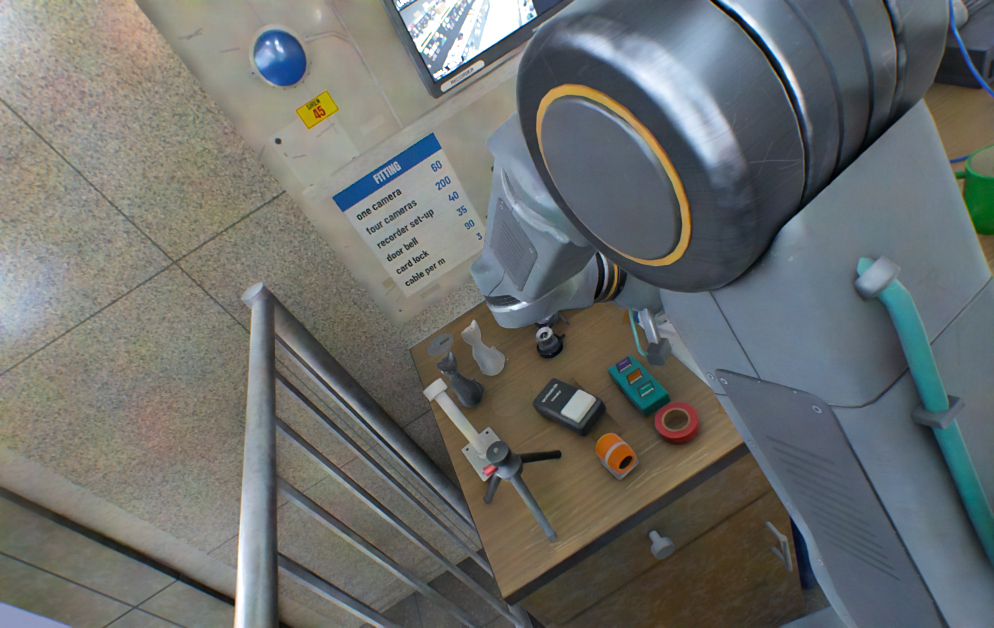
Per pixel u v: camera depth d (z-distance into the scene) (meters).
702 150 0.129
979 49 0.879
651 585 0.806
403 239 1.000
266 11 0.750
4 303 0.846
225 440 1.121
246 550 0.520
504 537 0.732
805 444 0.207
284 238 0.942
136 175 0.816
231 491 1.196
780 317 0.168
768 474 0.257
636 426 0.760
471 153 0.958
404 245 1.007
